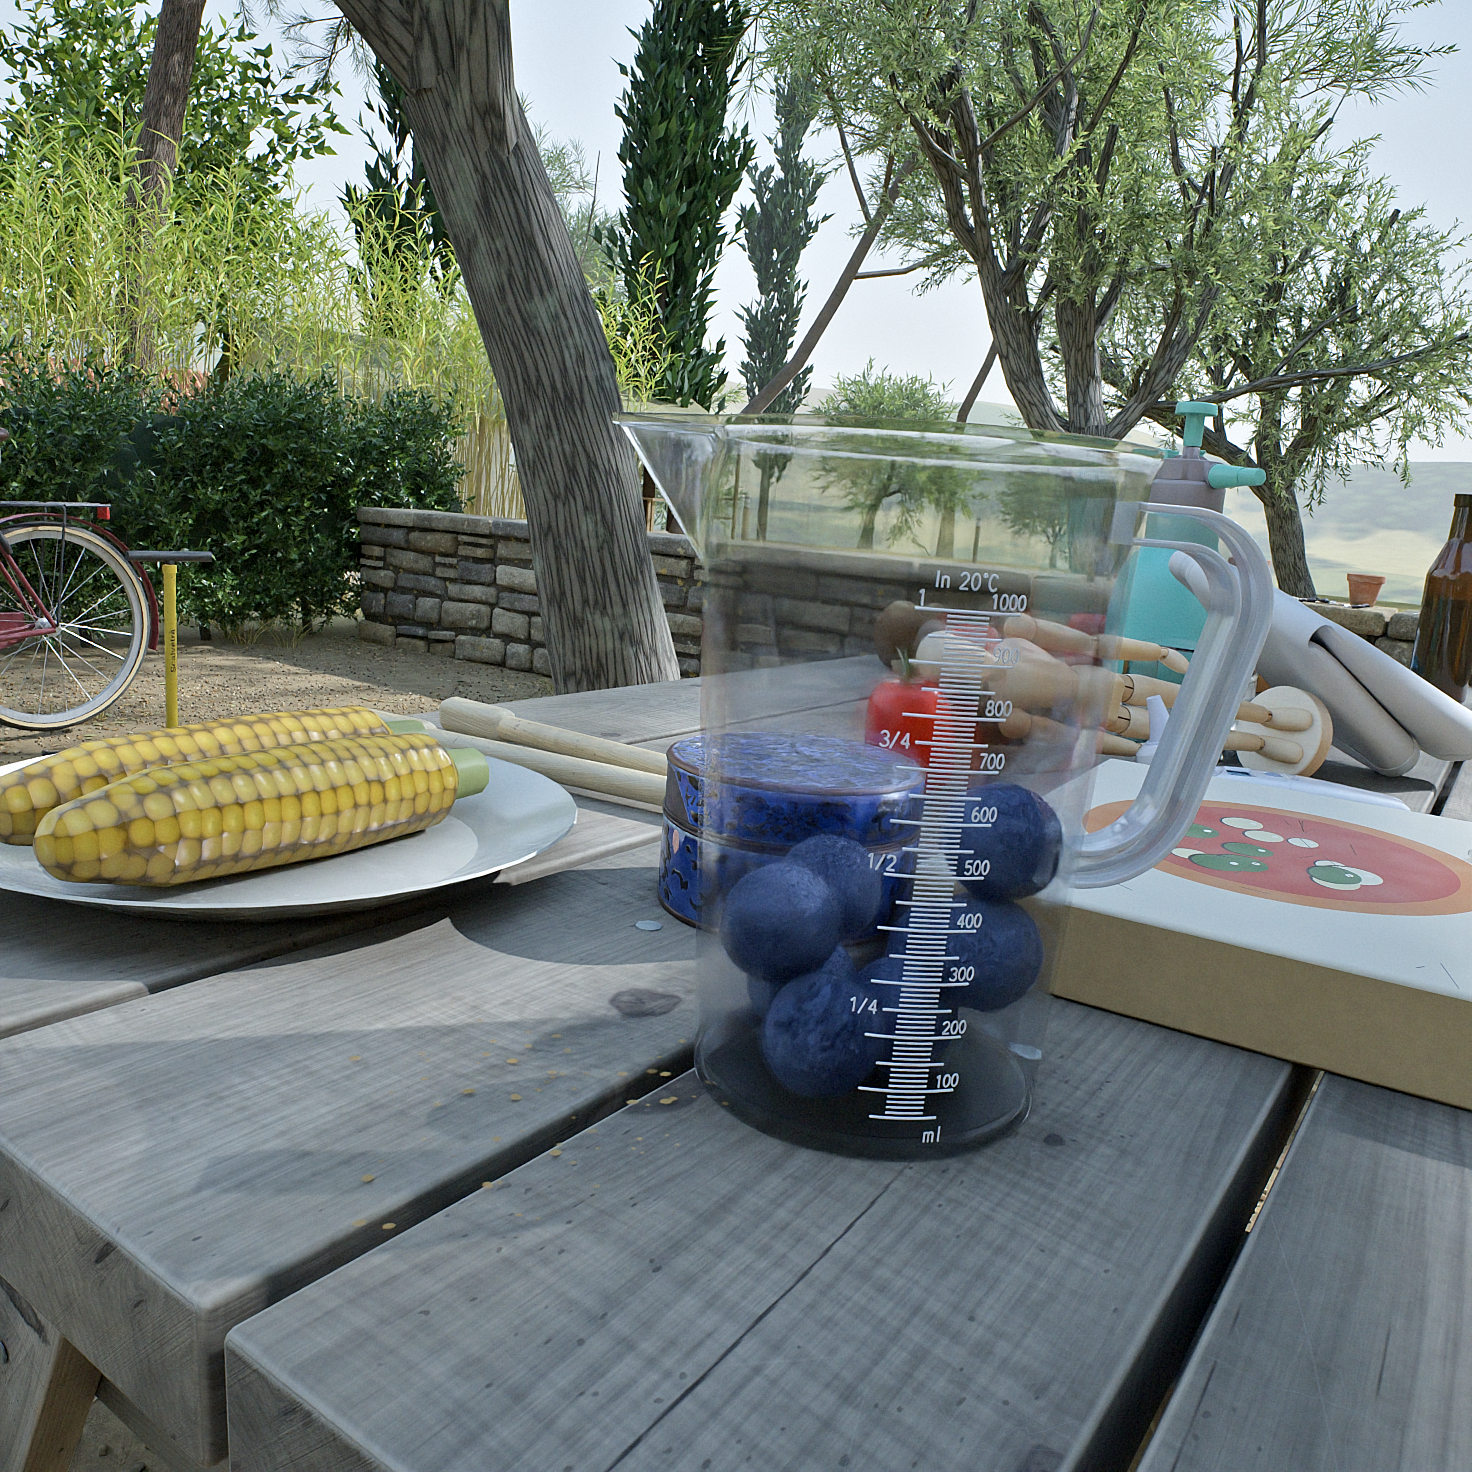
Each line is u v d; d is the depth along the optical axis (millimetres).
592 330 2996
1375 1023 338
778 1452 193
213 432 5666
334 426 6759
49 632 3596
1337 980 342
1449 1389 216
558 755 611
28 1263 260
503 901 443
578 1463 187
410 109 2827
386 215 23499
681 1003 366
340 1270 230
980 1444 197
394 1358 207
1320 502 7636
